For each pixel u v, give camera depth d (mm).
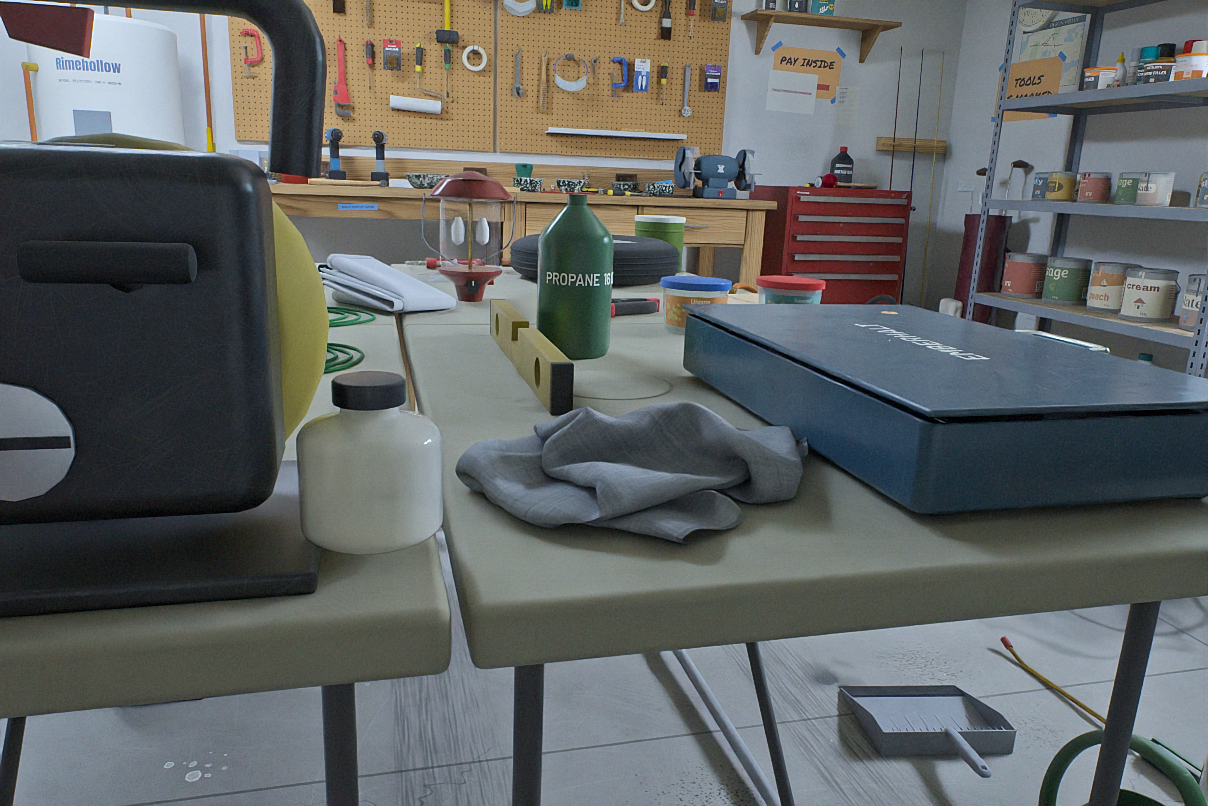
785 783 948
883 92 4678
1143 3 3597
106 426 429
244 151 3326
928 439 581
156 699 431
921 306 4918
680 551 543
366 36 3968
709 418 643
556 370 830
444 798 1378
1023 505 610
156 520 524
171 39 3510
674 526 545
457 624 1912
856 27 4477
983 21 4540
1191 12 3399
